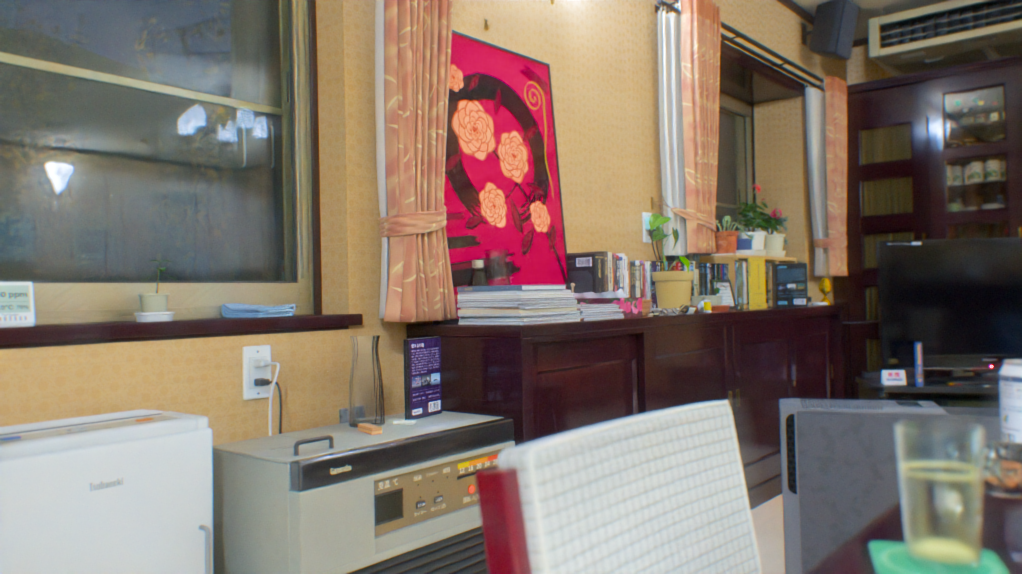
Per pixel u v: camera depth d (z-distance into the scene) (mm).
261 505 1499
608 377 2317
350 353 2054
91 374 1567
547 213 2624
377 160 2097
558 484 745
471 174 2354
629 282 2794
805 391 3535
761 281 3313
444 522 1702
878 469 2103
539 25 2714
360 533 1527
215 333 1769
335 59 2088
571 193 2833
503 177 2468
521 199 2525
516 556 703
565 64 2826
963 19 4443
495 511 715
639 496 849
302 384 1939
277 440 1661
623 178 3106
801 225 4619
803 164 4629
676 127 3298
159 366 1670
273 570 1474
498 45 2545
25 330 1463
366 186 2110
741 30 4002
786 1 4421
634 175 3171
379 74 2092
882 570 615
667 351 2514
